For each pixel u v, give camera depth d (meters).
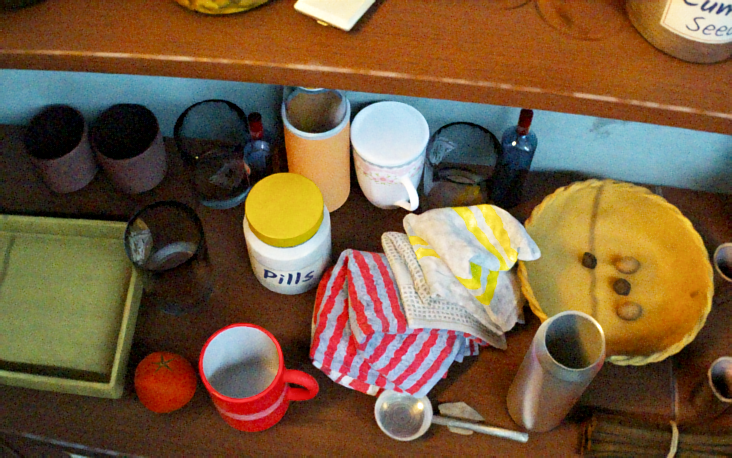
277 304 0.877
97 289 0.880
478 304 0.812
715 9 0.533
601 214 0.915
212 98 0.935
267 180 0.826
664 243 0.891
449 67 0.579
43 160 0.883
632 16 0.601
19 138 1.001
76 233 0.910
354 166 0.975
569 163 0.959
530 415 0.759
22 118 1.007
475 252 0.787
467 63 0.582
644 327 0.856
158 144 0.911
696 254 0.850
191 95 0.934
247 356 0.823
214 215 0.938
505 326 0.825
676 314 0.852
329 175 0.871
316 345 0.796
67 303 0.870
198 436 0.796
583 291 0.880
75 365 0.831
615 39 0.598
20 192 0.955
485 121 0.913
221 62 0.584
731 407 0.807
